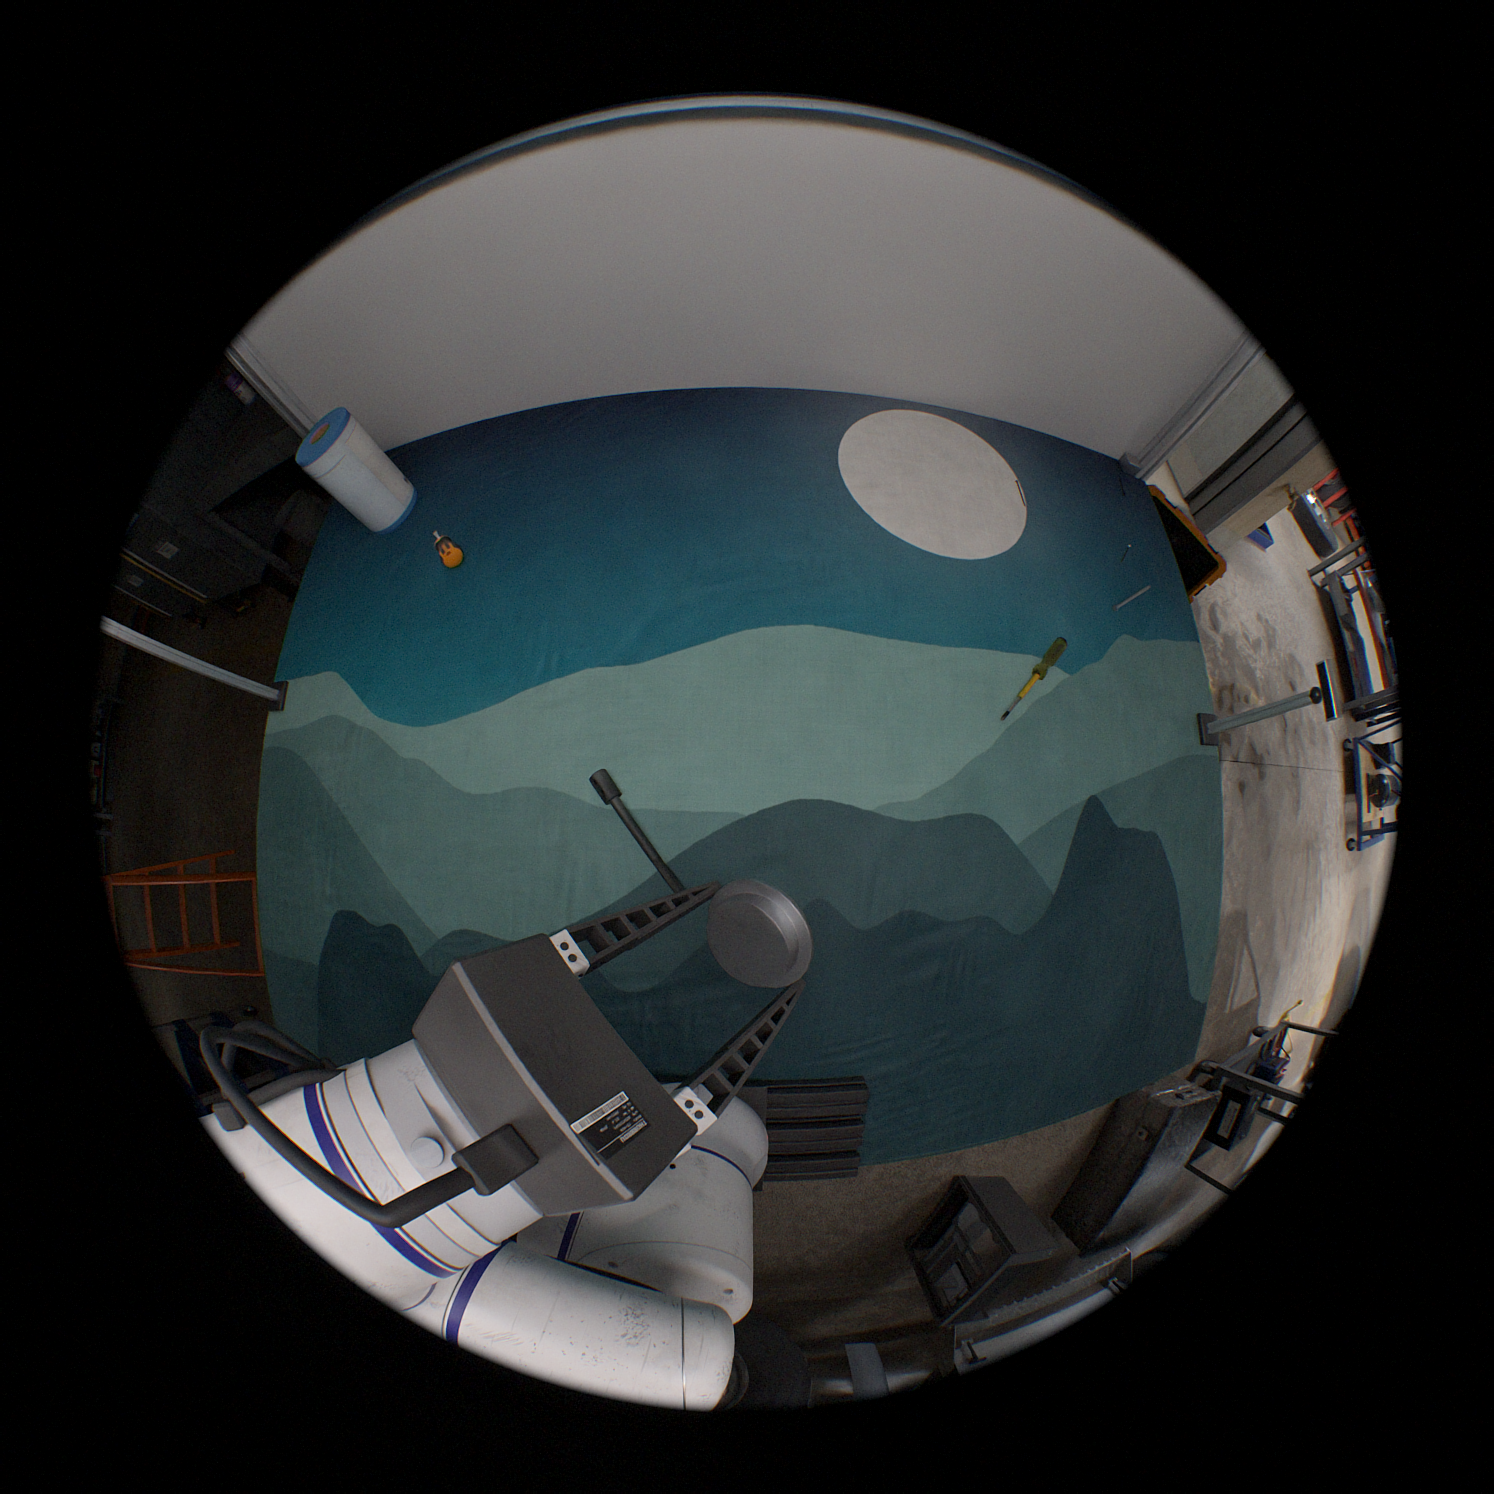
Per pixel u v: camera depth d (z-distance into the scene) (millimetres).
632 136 191
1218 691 1438
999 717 609
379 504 606
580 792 598
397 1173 79
